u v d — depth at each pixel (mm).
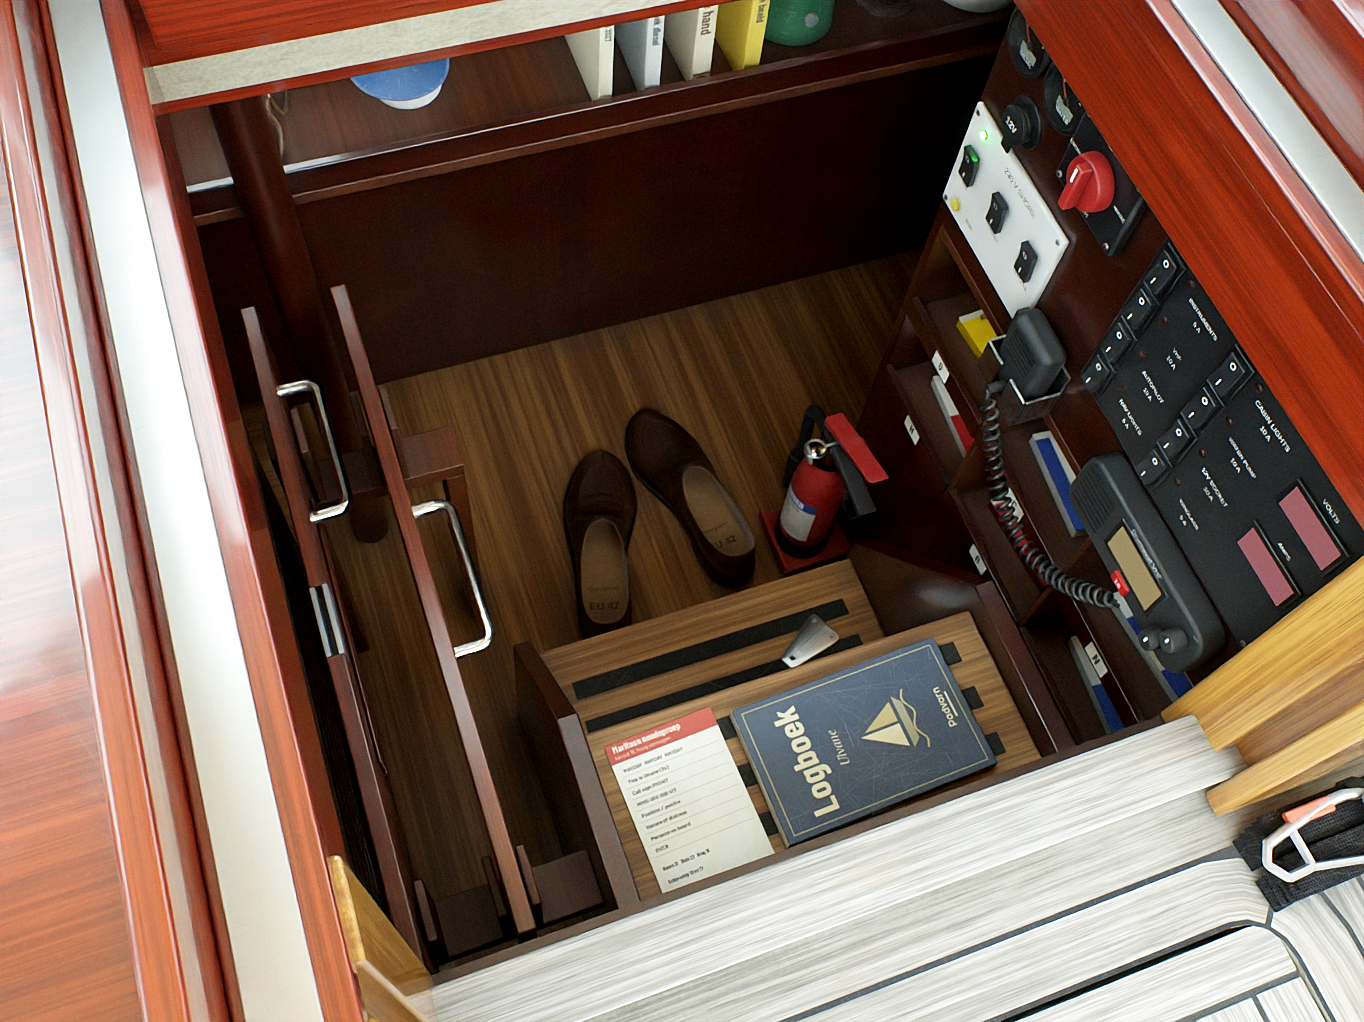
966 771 1087
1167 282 890
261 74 840
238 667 547
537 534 1703
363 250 1542
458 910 1088
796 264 1898
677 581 1685
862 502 1435
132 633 510
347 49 846
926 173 1811
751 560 1641
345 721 995
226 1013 484
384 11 830
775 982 889
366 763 981
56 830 469
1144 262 926
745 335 1879
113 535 526
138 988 434
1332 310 718
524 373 1820
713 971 847
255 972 491
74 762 481
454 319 1724
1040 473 1241
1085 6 854
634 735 1099
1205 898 938
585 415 1795
